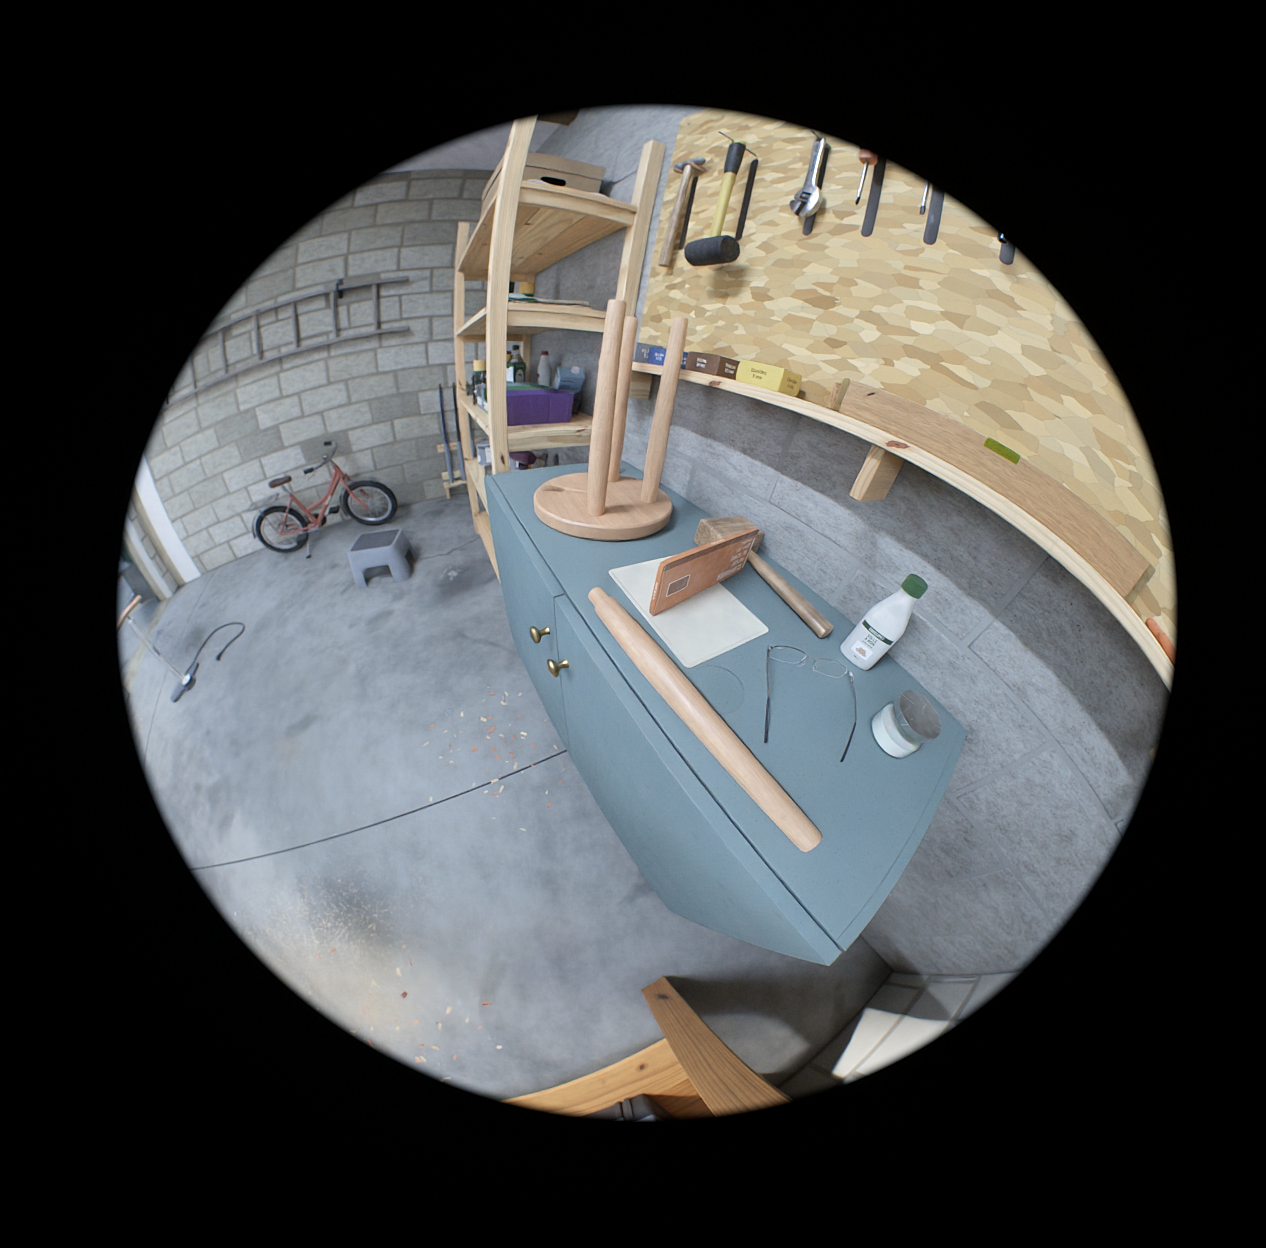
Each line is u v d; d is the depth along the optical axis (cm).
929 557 37.9
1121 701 14.6
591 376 96.7
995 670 32.1
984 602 32.3
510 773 95.0
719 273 42.8
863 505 44.5
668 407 51.5
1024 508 20.6
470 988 43.2
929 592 39.3
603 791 67.9
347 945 39.3
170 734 48.6
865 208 17.6
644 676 38.2
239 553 137.7
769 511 60.8
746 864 23.7
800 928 19.0
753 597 53.0
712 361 45.9
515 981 48.2
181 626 85.6
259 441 110.5
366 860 61.3
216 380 60.3
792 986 51.4
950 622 37.4
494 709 111.1
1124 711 14.0
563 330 101.6
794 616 51.0
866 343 31.3
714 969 57.1
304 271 59.1
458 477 226.4
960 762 38.2
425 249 95.9
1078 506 15.1
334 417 138.9
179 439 60.6
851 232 22.0
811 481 50.8
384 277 95.8
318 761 77.5
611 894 72.4
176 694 60.7
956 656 37.4
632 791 45.5
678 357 45.0
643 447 87.3
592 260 71.1
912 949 44.5
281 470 133.3
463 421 142.0
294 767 72.1
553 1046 34.5
